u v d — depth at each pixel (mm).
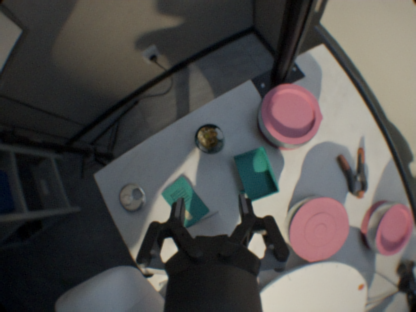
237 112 485
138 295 180
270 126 400
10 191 878
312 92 464
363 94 550
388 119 490
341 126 446
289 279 379
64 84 881
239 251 184
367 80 503
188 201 481
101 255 1287
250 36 1286
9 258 1460
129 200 478
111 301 162
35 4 429
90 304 156
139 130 1328
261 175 461
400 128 450
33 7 434
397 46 319
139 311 169
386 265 383
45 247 1375
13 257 1447
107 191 514
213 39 1200
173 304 123
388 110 472
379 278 382
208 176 481
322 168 444
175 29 972
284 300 374
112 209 507
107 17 691
